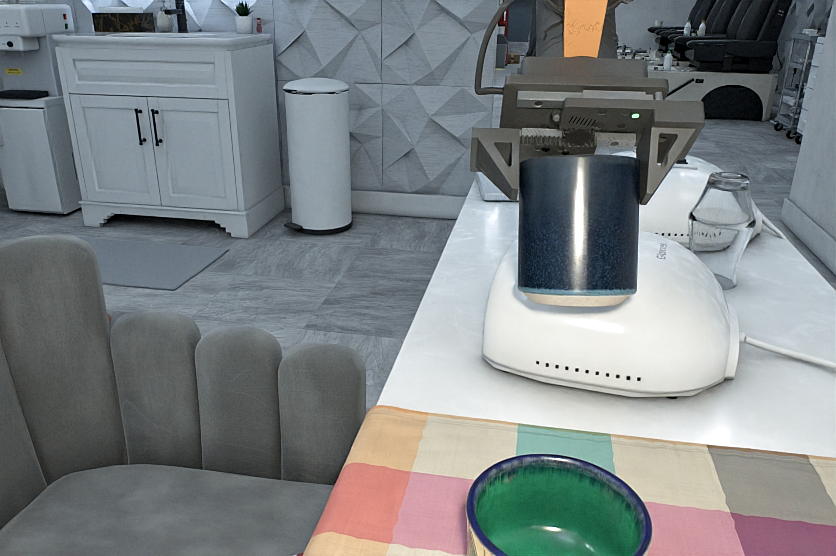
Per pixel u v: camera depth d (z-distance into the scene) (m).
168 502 0.839
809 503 0.437
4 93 3.248
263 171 3.318
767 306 0.718
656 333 0.532
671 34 7.772
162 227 3.318
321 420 0.893
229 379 0.894
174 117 3.034
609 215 0.428
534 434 0.503
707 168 0.909
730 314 0.611
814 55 5.127
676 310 0.540
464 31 3.152
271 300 2.545
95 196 3.260
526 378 0.579
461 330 0.660
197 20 3.344
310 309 2.476
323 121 3.035
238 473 0.934
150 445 0.944
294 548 0.774
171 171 3.142
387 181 3.489
